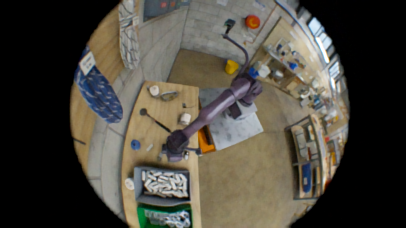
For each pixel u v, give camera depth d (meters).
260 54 2.292
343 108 3.129
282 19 1.217
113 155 0.274
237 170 1.175
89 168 0.103
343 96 3.111
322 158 0.823
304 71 2.526
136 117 0.463
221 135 0.695
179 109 0.581
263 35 1.810
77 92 0.079
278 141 1.689
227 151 1.280
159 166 0.391
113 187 0.198
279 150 1.582
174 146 0.276
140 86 0.571
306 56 1.932
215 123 0.729
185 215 0.285
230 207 0.861
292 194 1.103
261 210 0.875
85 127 0.116
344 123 0.824
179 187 0.341
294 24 1.227
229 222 0.718
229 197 0.943
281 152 1.574
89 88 0.095
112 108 0.194
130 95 0.449
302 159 1.429
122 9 0.091
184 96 0.639
